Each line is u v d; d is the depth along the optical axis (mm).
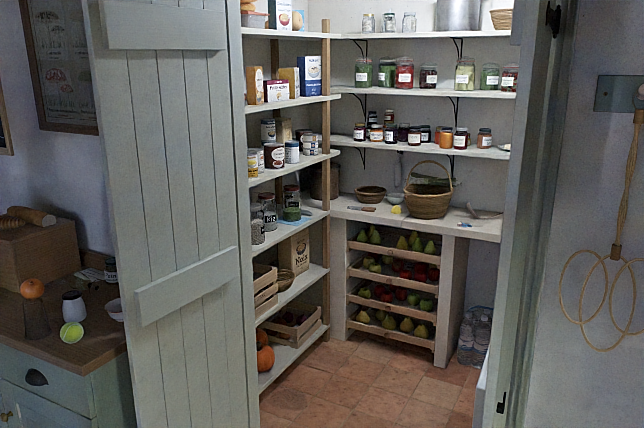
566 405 1393
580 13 1143
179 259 1558
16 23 2037
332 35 2768
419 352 3160
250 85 2281
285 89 2523
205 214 1625
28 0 1959
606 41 1134
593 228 1246
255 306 2580
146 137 1385
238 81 1693
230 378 1865
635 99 1123
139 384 1497
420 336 3051
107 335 1644
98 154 2012
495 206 2979
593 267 1219
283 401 2713
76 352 1551
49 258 2015
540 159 1287
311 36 2580
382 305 3073
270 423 2551
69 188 2153
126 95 1312
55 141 2115
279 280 2932
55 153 2135
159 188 1450
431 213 2815
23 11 1969
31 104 2125
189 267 1578
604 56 1143
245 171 1794
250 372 2001
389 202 3127
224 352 1812
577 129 1206
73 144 2067
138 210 1399
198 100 1526
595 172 1212
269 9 2408
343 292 3177
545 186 1262
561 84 1185
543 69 1039
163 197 1467
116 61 1273
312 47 3256
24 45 2049
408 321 3133
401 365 3021
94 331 1668
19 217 2080
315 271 3076
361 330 3197
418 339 3018
